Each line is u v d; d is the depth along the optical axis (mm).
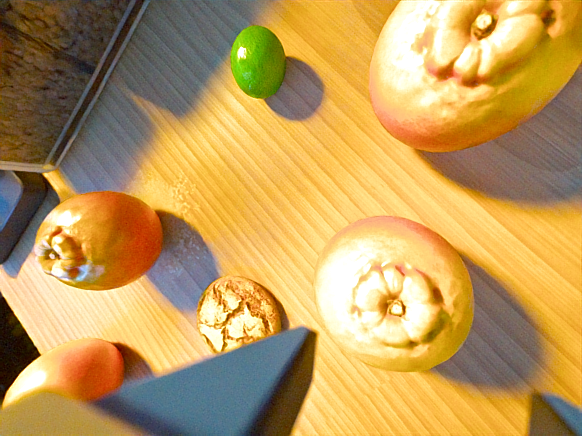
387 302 96
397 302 94
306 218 177
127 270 171
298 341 51
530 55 79
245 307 182
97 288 172
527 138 135
